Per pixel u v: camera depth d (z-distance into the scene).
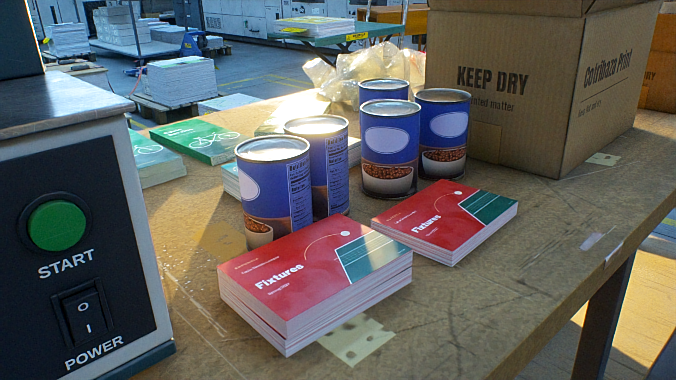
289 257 0.455
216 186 0.696
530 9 0.624
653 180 0.664
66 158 0.280
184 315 0.440
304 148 0.503
